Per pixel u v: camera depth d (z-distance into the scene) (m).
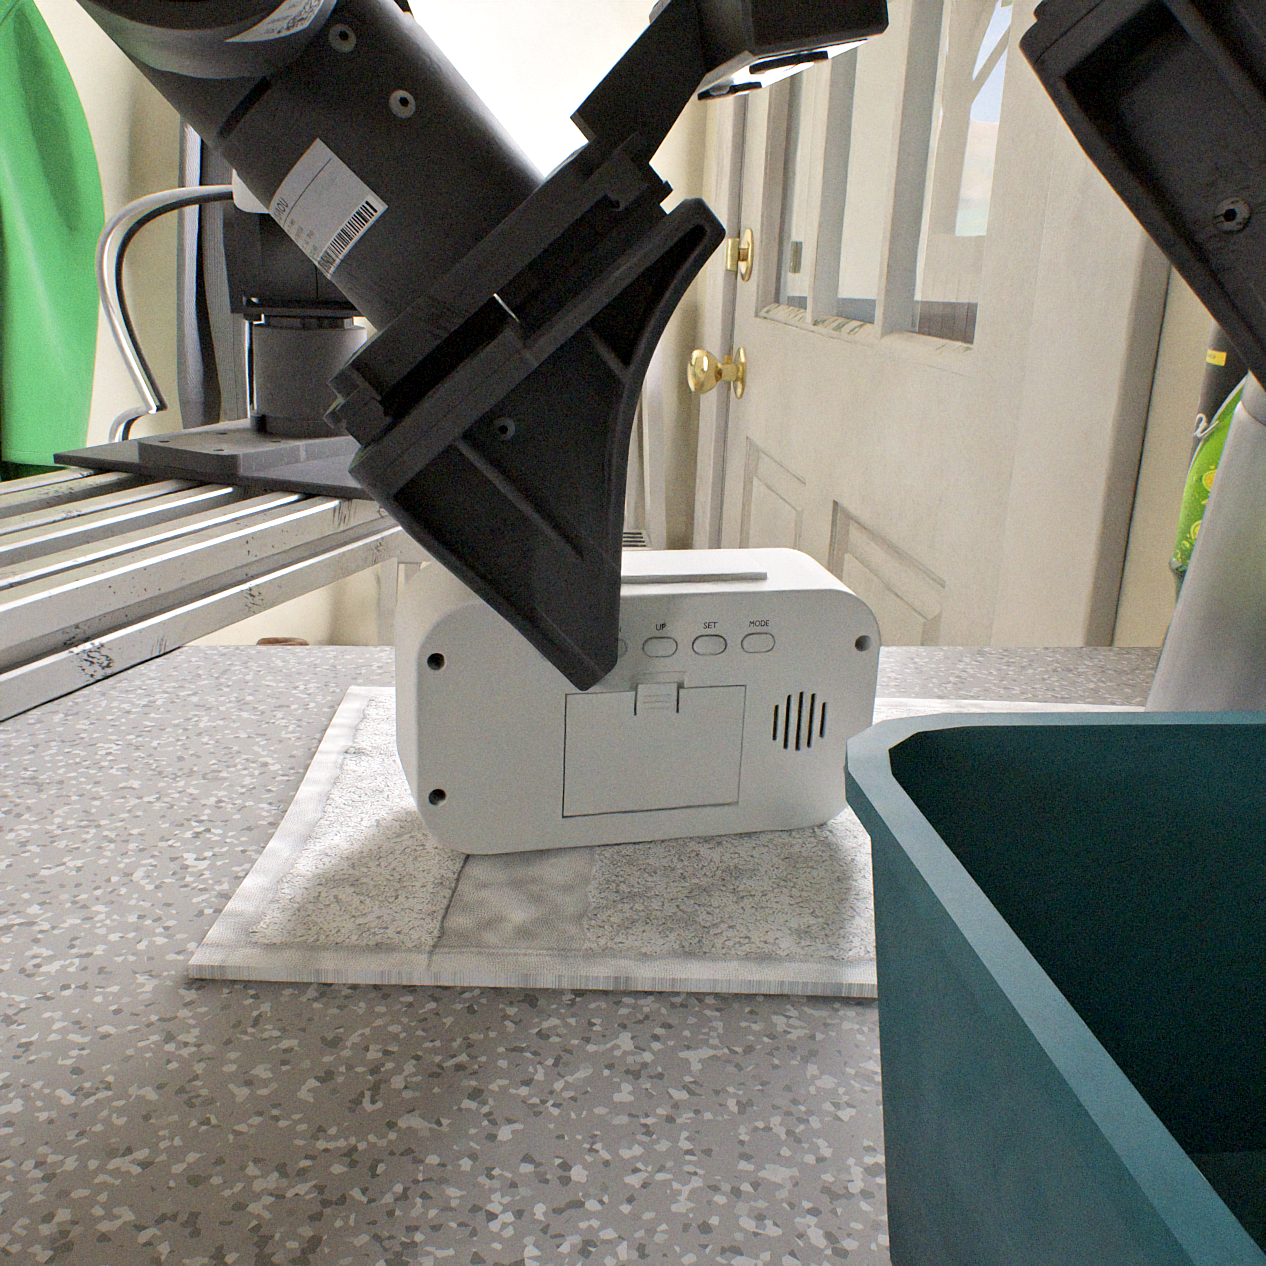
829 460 1.166
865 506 1.058
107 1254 0.210
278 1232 0.216
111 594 0.471
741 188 1.553
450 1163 0.234
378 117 0.280
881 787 0.185
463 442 0.286
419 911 0.314
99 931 0.306
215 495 0.620
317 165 0.282
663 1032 0.276
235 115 0.286
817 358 1.208
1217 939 0.225
